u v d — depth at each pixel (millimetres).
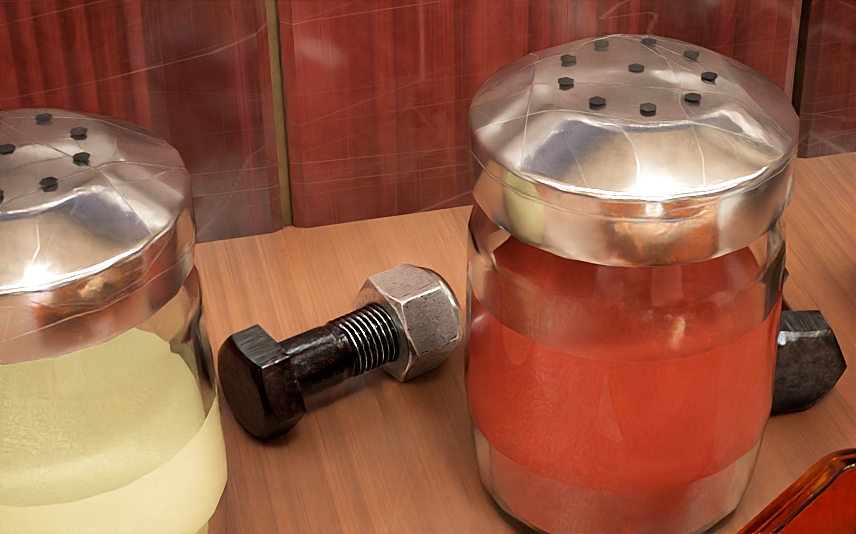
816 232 423
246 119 408
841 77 442
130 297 265
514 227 287
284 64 403
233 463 351
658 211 274
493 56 414
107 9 383
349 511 338
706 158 277
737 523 332
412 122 419
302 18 396
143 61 393
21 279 254
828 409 362
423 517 336
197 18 390
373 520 336
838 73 441
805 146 452
